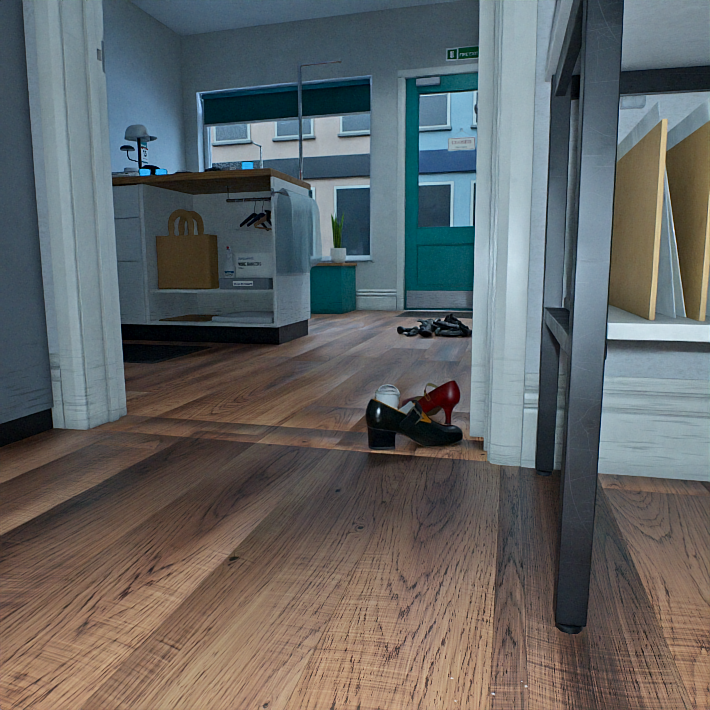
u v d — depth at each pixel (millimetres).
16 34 1347
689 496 1045
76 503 1034
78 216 1442
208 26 5403
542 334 1116
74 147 1418
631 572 788
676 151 741
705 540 876
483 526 936
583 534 635
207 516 980
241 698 562
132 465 1234
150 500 1048
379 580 777
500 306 1179
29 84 1411
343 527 936
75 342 1473
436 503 1029
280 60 5393
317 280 5096
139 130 4346
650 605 710
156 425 1546
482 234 1328
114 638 654
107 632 665
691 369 1113
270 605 720
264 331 3141
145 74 5107
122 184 3166
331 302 5092
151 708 548
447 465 1224
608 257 586
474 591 748
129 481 1141
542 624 676
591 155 576
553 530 918
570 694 563
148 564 820
